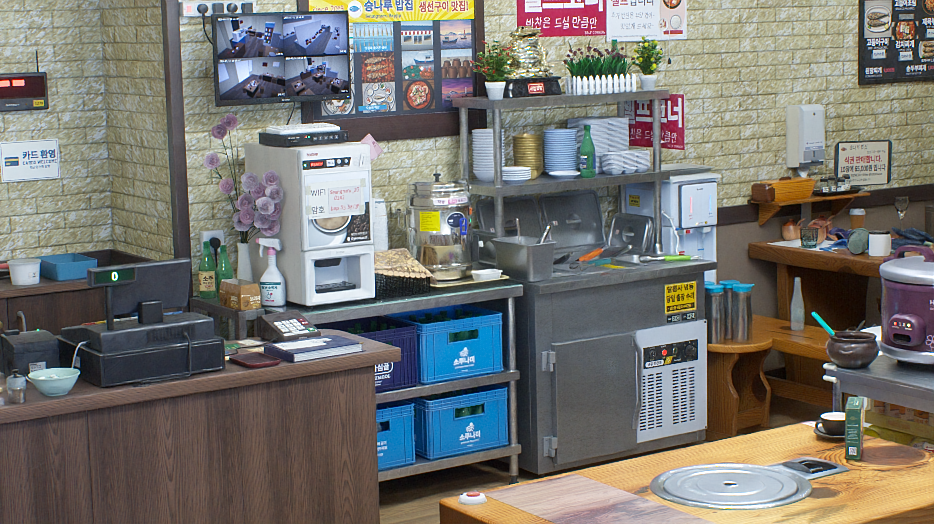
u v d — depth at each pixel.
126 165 6.787
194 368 5.232
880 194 8.439
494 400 6.506
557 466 6.653
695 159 7.775
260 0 6.480
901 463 4.144
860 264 7.361
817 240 7.841
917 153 8.585
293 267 6.110
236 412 5.297
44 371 5.082
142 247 6.753
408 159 6.922
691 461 4.212
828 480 4.014
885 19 8.341
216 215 6.474
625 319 6.765
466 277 6.624
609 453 6.742
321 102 6.658
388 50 6.800
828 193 7.999
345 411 5.516
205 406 5.236
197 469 5.244
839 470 4.084
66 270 6.550
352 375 5.516
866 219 8.431
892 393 5.630
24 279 6.471
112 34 6.771
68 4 6.785
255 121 6.523
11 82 6.644
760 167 8.005
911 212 8.606
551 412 6.607
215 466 5.277
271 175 6.088
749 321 7.064
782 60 8.006
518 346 6.630
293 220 6.072
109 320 5.110
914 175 8.590
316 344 5.514
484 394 6.483
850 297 8.092
